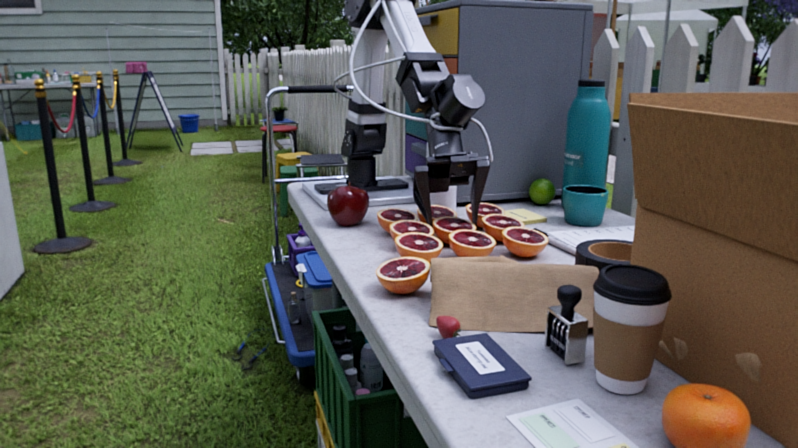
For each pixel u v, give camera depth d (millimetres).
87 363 2015
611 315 510
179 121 8459
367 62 1169
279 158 4462
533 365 585
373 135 1233
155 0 7967
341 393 1126
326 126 4574
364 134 1223
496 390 530
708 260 519
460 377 540
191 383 1861
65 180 5057
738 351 494
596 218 1058
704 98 629
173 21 8095
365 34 1144
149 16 7993
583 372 571
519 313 666
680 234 550
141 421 1700
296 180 2453
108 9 7816
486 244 872
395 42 1058
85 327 2286
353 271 842
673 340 569
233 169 5519
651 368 528
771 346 462
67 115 8006
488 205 1077
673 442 445
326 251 947
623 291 499
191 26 8187
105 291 2653
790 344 446
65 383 1874
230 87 8543
